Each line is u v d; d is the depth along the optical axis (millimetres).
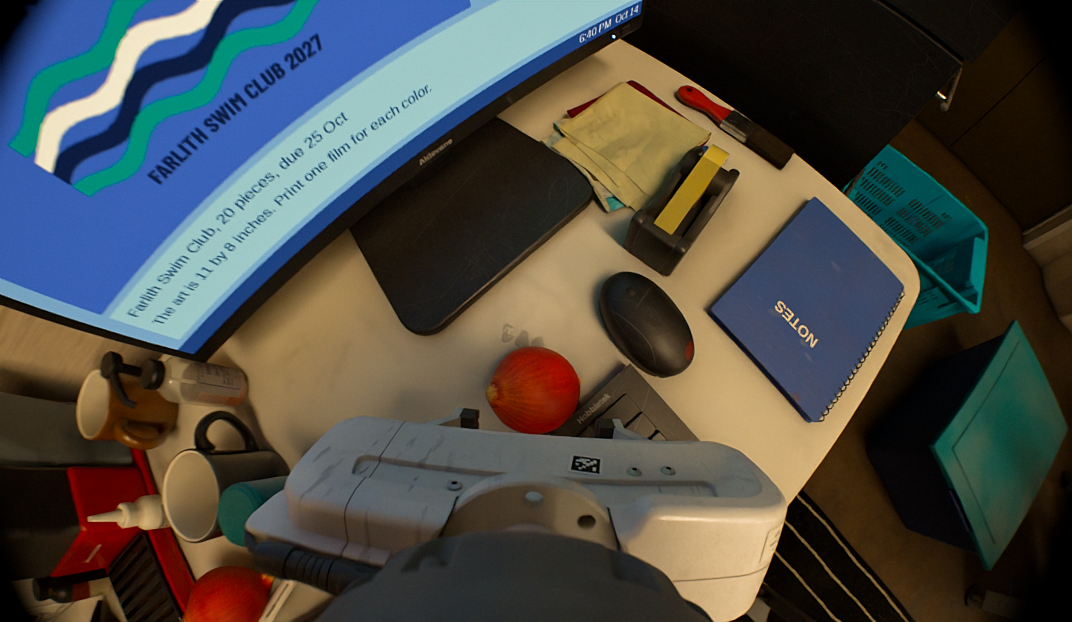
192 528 229
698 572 97
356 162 253
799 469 277
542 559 54
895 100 279
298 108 191
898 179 872
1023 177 912
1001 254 1003
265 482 196
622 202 370
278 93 175
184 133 150
